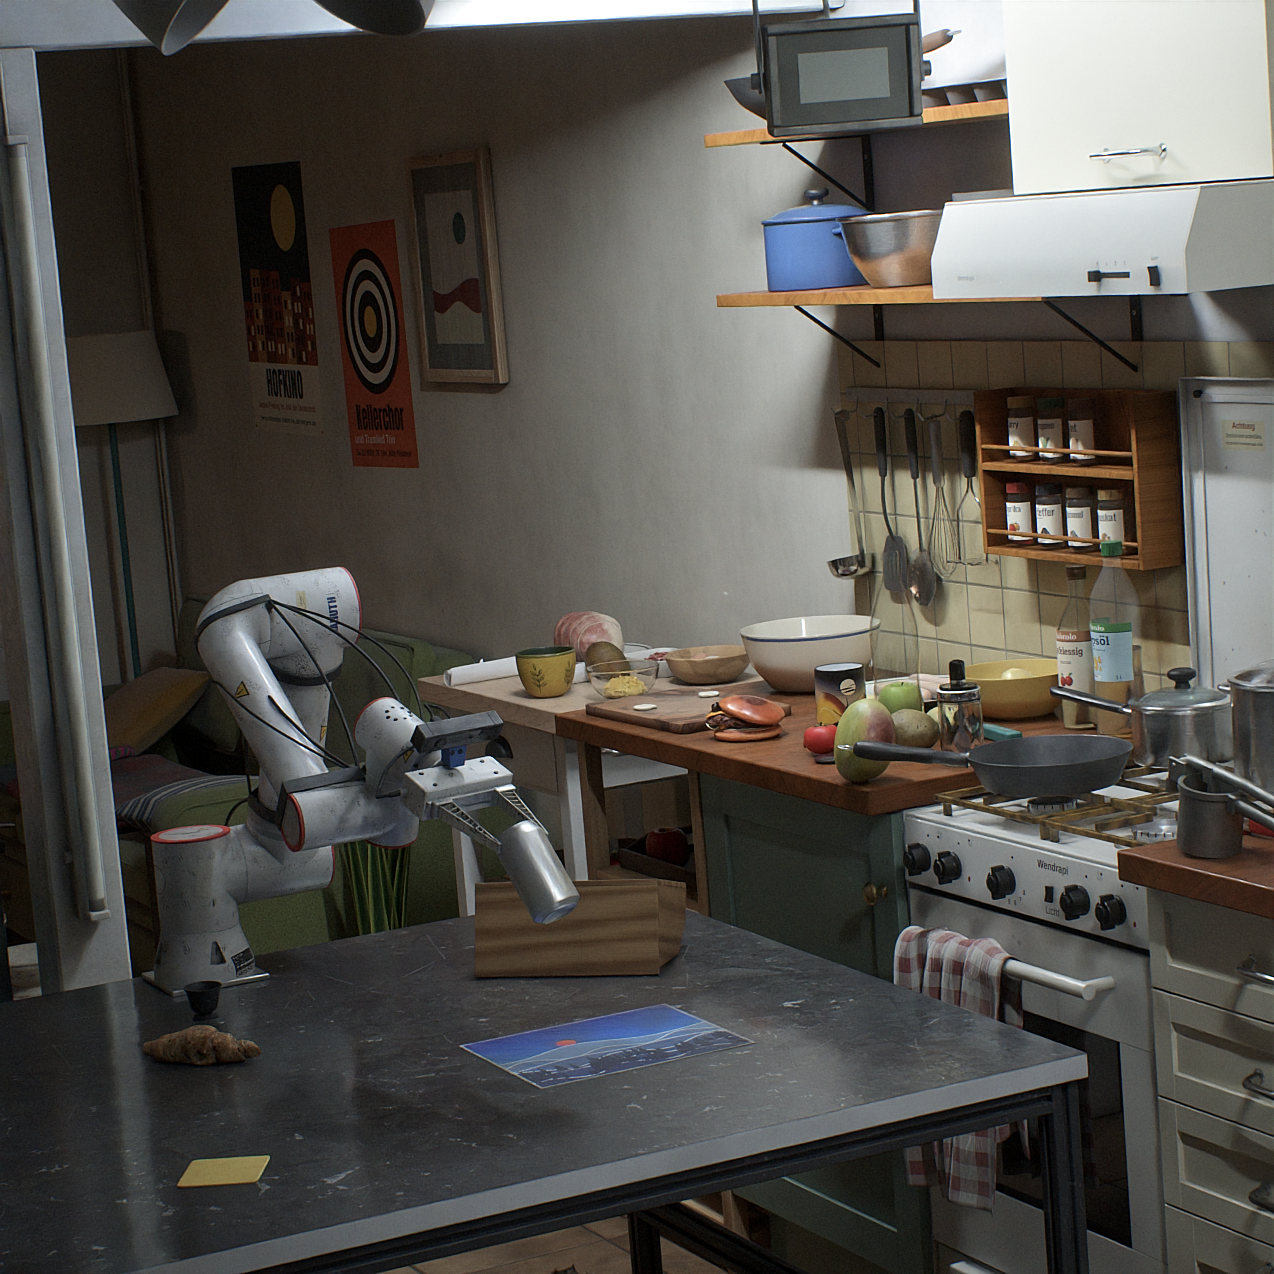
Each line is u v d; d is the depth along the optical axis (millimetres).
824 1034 4045
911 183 5402
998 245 4374
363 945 4758
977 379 5288
